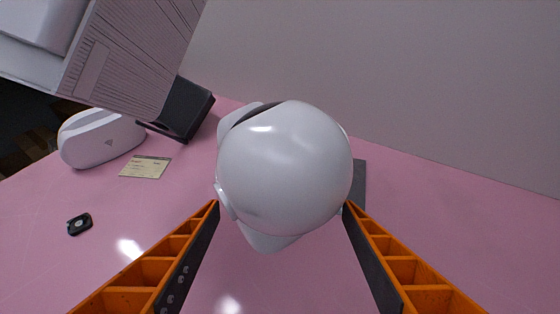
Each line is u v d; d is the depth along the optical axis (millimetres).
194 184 582
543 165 542
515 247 480
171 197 552
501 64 468
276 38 652
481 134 563
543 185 567
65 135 546
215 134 725
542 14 402
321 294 411
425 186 594
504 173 593
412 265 100
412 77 557
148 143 688
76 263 437
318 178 117
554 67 435
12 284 407
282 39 646
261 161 115
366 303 402
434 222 519
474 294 415
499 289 421
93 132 568
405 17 493
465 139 587
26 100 1576
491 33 447
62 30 202
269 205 117
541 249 478
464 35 467
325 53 616
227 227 500
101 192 557
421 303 85
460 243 485
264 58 708
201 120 694
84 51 221
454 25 465
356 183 568
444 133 601
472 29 456
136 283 94
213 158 649
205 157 651
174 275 89
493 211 543
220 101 865
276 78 732
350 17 539
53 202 533
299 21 596
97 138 581
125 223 500
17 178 581
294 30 616
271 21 629
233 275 430
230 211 133
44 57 222
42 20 191
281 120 122
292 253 462
